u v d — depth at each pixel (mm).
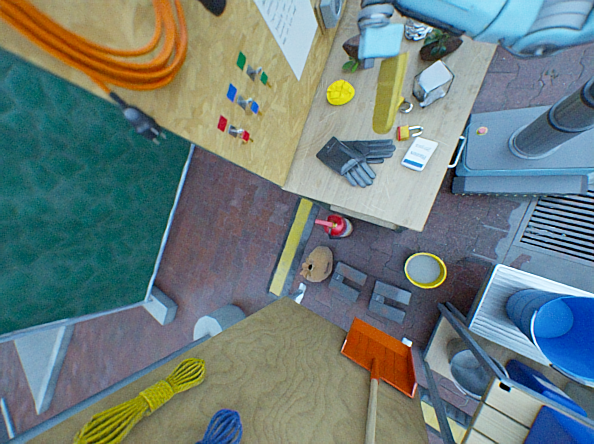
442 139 646
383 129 506
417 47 699
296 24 630
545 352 732
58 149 1396
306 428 625
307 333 1115
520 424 583
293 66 683
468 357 1119
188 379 592
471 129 1129
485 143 1098
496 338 907
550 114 809
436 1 376
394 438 690
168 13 312
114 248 1903
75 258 1682
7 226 1309
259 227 1997
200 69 435
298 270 1779
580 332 774
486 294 936
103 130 1543
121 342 2882
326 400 745
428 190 652
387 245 1486
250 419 597
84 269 1739
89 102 1444
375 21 390
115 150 1645
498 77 1283
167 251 2589
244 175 2130
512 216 1205
